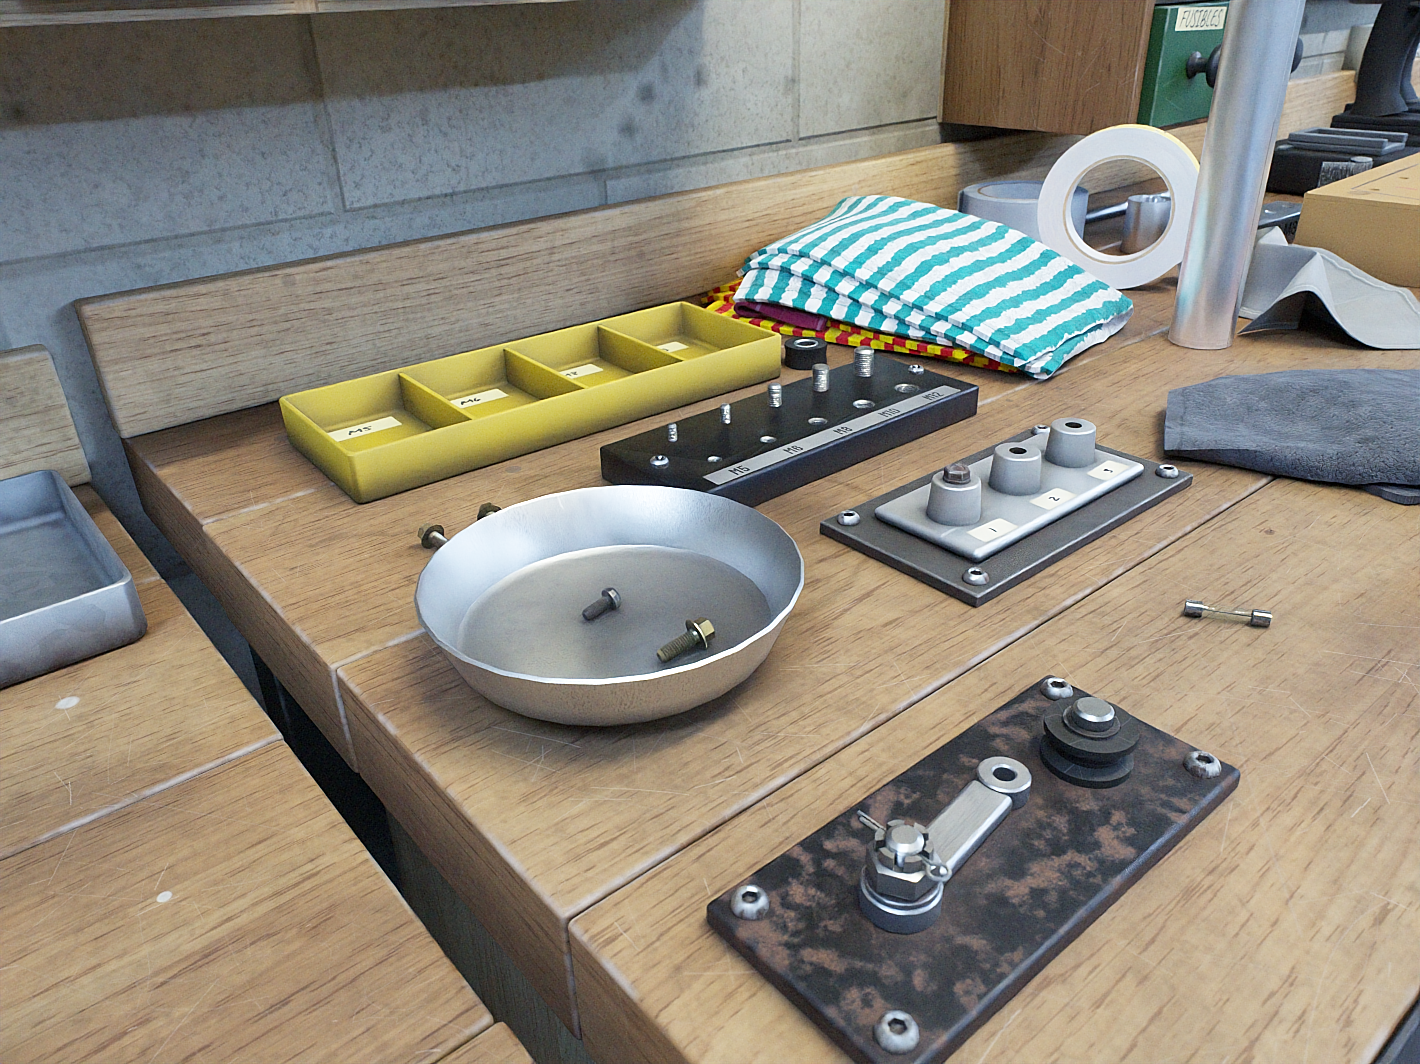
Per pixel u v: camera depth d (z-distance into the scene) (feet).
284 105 2.054
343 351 2.231
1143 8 2.680
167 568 2.216
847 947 0.892
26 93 1.791
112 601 1.464
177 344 2.017
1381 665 1.267
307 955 1.017
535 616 1.350
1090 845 0.987
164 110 1.928
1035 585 1.452
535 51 2.346
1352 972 0.889
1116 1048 0.833
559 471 1.834
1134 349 2.313
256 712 1.358
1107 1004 0.868
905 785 1.066
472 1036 0.941
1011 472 1.594
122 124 1.894
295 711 2.267
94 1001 0.979
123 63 1.864
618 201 2.619
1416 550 1.506
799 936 0.904
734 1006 0.876
